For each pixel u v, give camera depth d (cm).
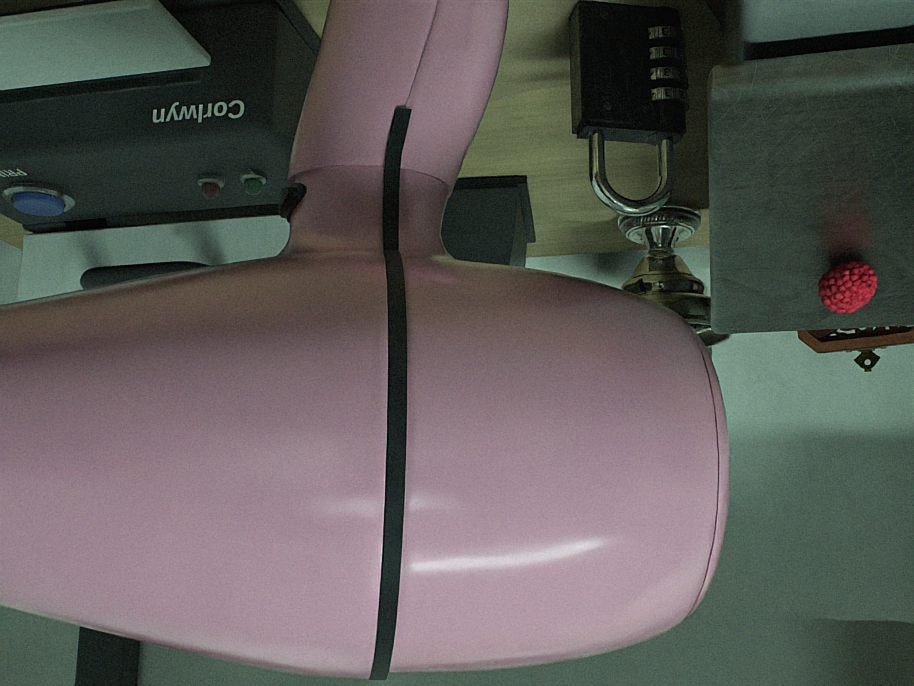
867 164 36.1
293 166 23.2
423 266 21.1
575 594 19.2
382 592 18.4
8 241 77.6
